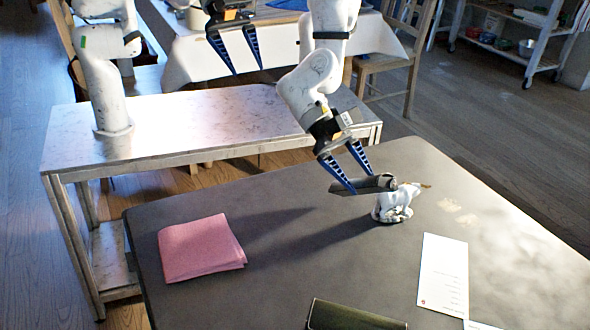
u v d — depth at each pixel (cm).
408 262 87.4
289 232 92.9
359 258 87.7
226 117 140.7
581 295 82.6
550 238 94.9
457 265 87.2
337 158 116.7
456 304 79.4
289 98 94.8
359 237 92.6
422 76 342.7
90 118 136.4
